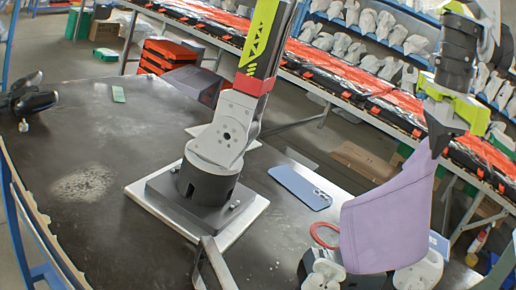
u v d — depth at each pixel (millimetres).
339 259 519
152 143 697
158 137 728
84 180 514
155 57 2888
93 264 378
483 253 1963
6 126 534
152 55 2907
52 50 3233
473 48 353
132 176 575
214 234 492
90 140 621
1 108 549
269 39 430
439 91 382
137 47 4299
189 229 490
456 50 359
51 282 904
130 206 506
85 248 395
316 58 2782
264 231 568
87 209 460
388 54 4893
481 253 1956
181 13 2617
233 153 492
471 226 1674
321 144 3361
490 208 2526
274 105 3958
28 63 2722
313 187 753
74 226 419
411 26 4601
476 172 1648
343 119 4453
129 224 470
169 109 875
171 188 537
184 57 2877
